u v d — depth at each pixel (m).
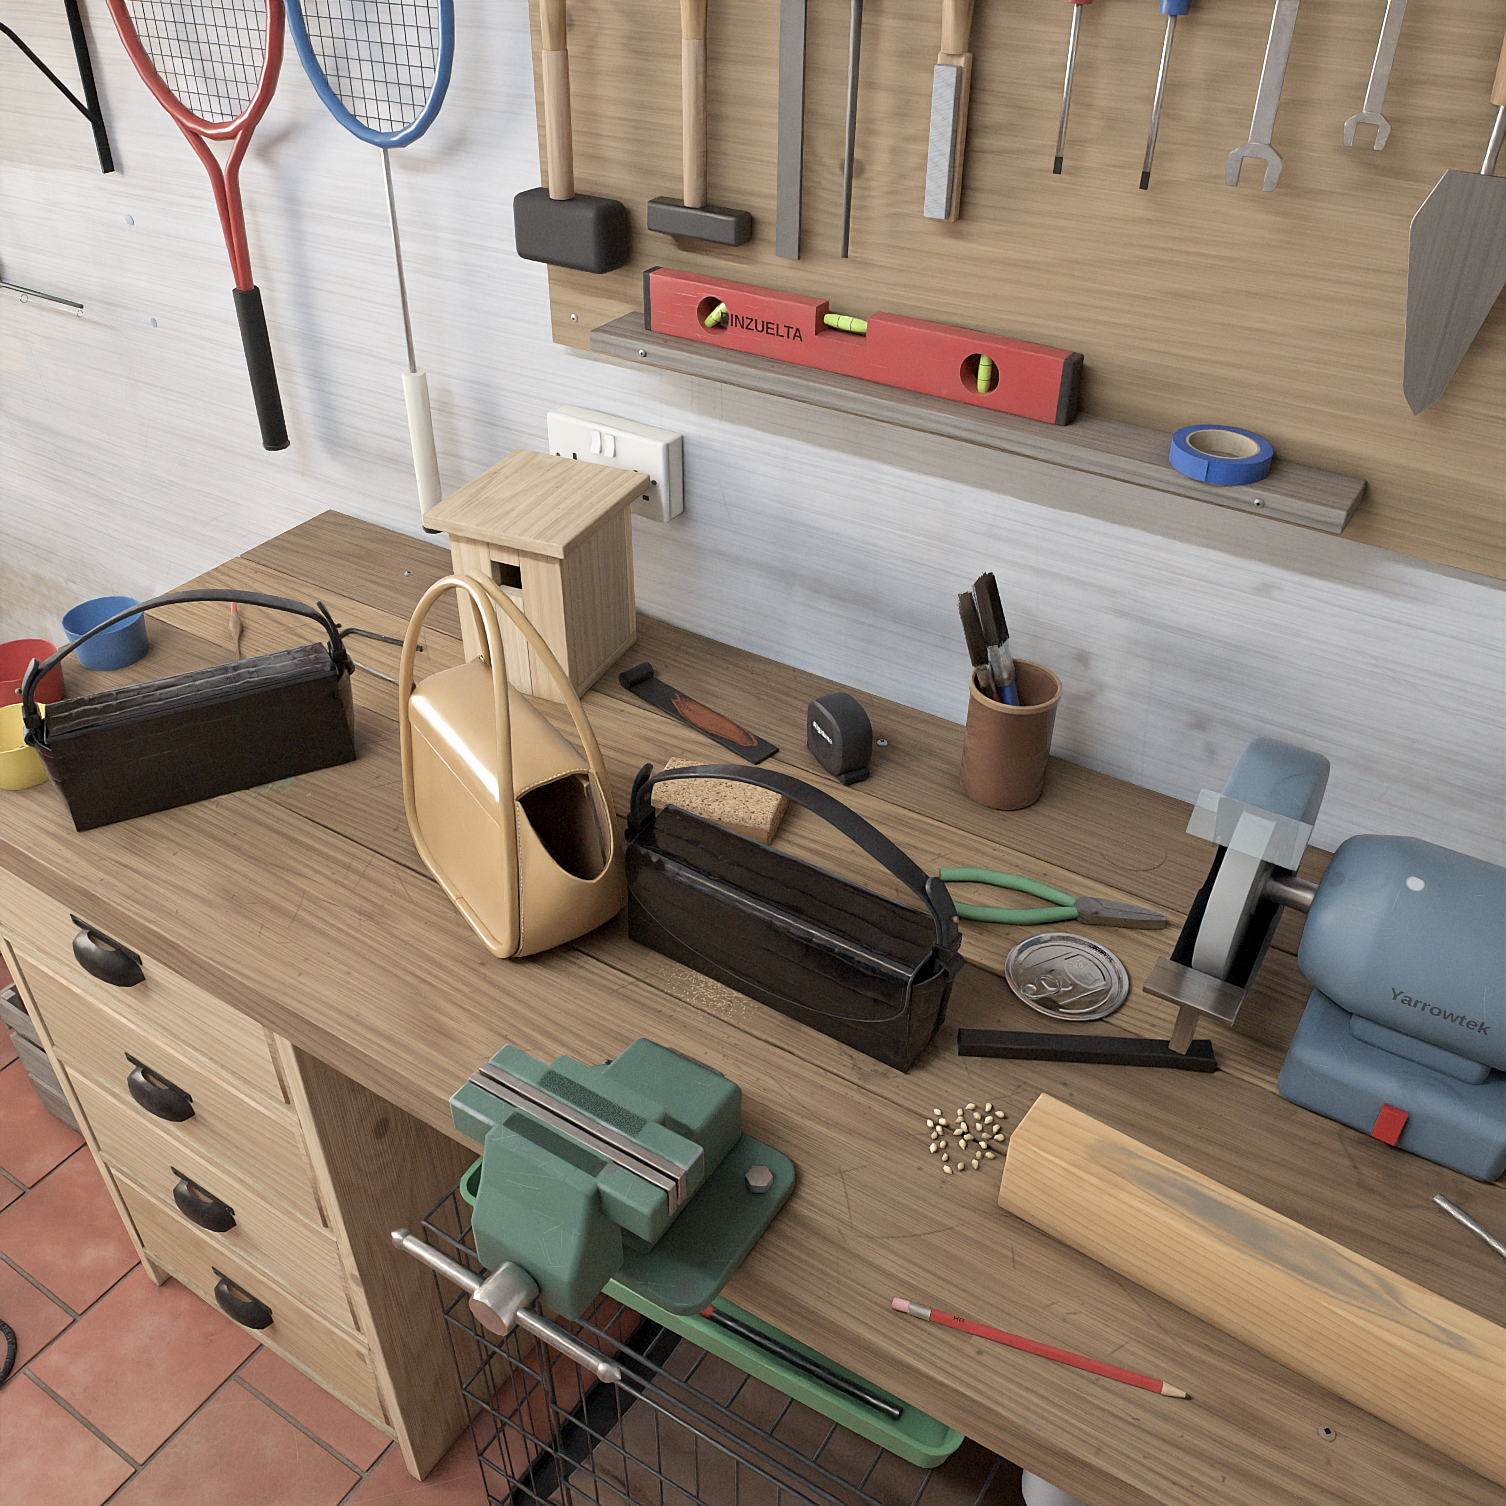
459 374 1.447
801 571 1.334
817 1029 0.979
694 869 0.976
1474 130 0.830
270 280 1.532
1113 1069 0.956
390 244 1.408
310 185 1.426
